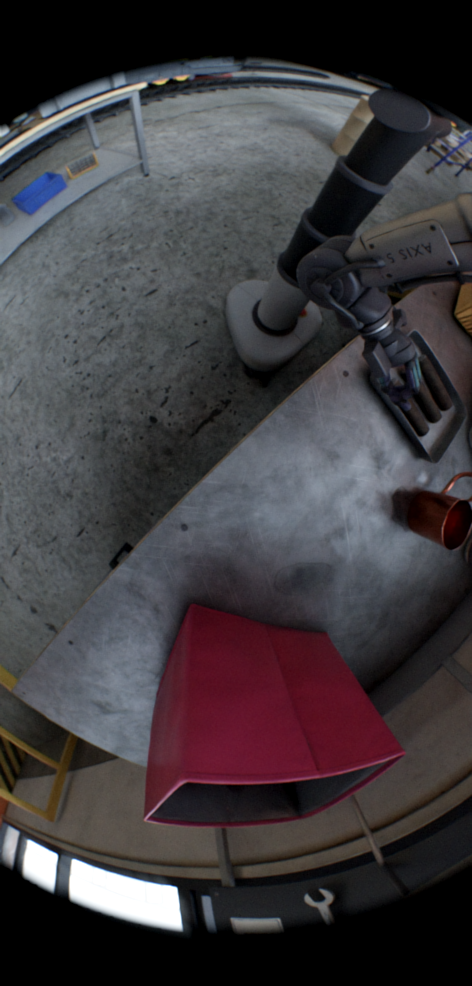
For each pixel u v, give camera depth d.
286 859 0.185
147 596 0.384
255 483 0.372
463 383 0.388
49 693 0.404
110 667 0.403
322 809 0.201
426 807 0.163
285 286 0.597
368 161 0.142
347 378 0.359
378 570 0.432
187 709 0.202
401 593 0.453
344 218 0.300
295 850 0.216
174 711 0.220
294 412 0.360
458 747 0.253
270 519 0.385
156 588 0.383
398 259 0.115
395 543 0.426
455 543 0.356
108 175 0.618
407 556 0.436
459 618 0.475
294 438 0.367
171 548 0.374
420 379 0.231
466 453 0.417
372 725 0.220
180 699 0.222
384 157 0.119
